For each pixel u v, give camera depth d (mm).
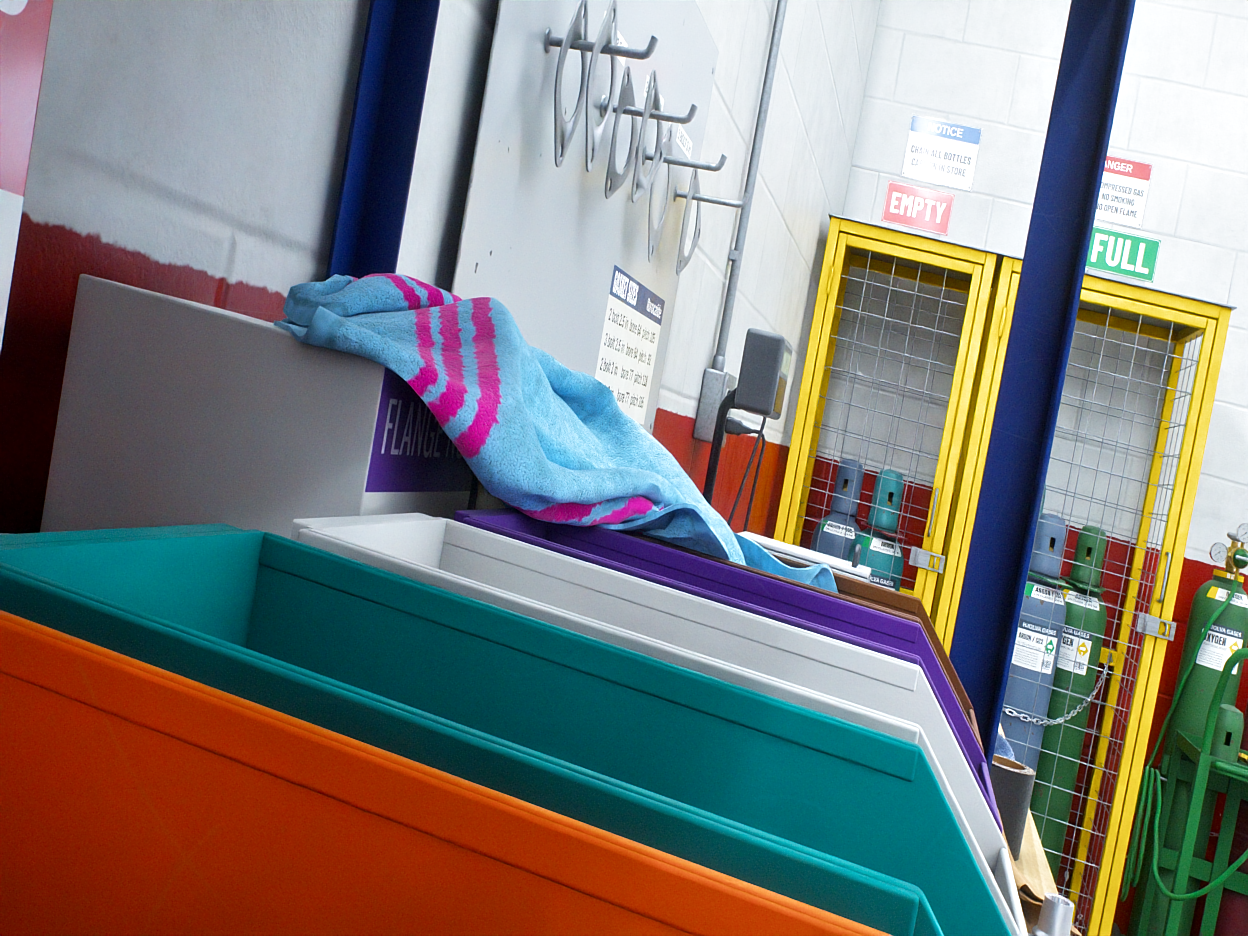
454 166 1016
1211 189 3919
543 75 1124
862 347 4181
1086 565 3439
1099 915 3418
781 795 313
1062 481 4027
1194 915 3931
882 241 3573
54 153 575
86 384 546
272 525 524
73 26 572
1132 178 3974
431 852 188
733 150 2148
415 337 601
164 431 536
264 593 348
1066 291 743
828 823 310
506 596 357
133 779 200
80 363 546
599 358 1475
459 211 1042
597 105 1294
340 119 823
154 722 199
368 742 217
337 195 837
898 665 441
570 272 1307
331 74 802
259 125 733
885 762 306
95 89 593
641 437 753
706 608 457
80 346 546
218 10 675
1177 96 3943
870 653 443
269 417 524
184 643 226
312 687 220
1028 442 749
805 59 2764
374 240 852
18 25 355
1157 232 3958
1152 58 3961
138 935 200
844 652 445
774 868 200
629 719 323
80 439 546
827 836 310
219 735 196
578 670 326
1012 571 751
